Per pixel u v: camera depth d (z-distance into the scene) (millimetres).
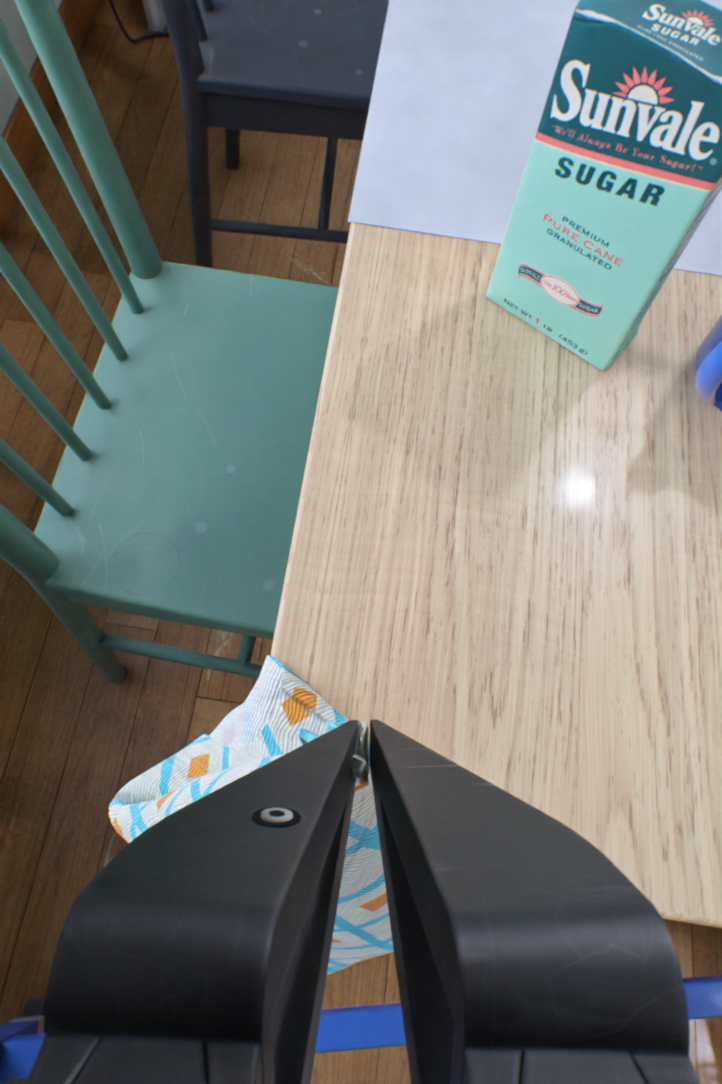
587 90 337
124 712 1109
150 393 785
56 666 1131
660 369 460
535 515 419
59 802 1058
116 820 371
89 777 1073
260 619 697
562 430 441
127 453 757
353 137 1037
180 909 69
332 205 1504
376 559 405
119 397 782
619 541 415
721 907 347
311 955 103
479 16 578
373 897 243
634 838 356
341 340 458
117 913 68
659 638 395
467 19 576
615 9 312
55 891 1016
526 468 430
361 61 992
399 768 111
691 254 495
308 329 825
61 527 724
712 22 310
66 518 728
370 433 434
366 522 413
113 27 1677
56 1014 65
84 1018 65
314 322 829
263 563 718
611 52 319
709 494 429
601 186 365
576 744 372
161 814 327
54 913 1005
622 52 316
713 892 349
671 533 418
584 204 378
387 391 446
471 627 393
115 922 67
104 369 794
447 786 102
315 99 977
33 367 1330
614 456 436
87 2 1645
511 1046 64
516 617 396
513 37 570
